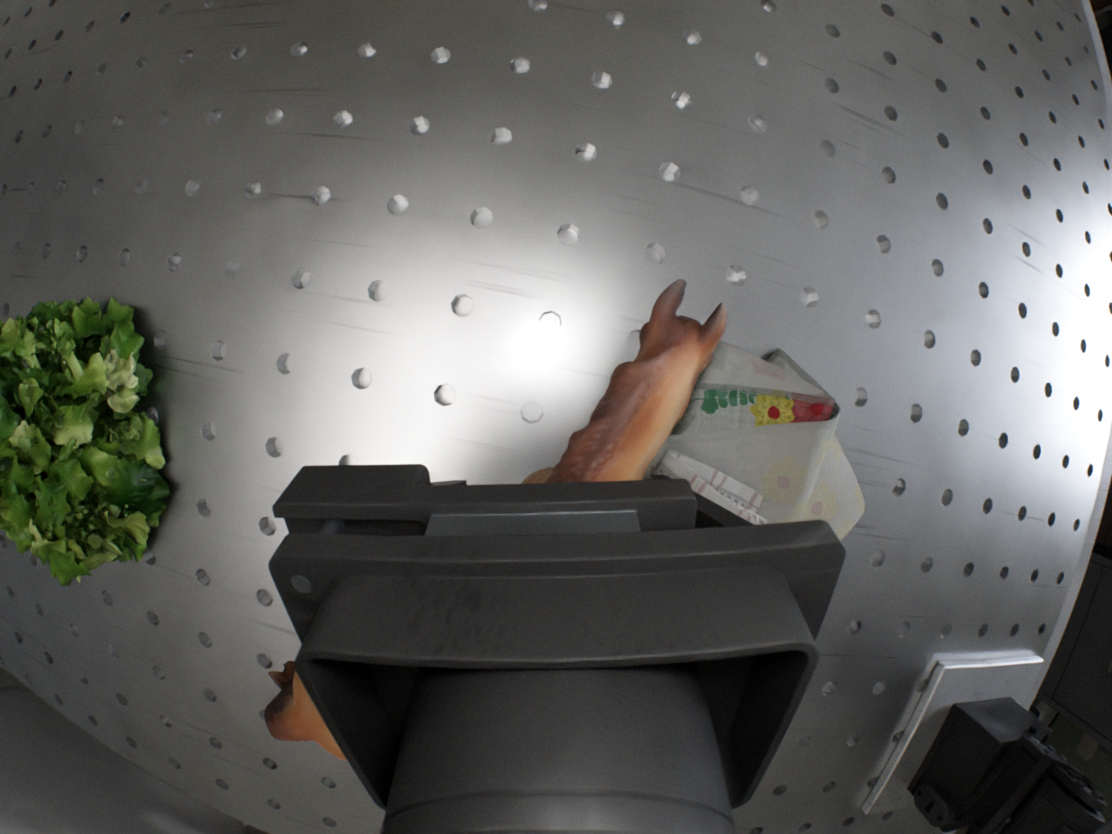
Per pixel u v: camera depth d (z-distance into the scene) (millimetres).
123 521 259
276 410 297
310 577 90
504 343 296
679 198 289
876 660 329
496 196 287
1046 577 330
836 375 303
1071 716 870
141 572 307
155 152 273
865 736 338
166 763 327
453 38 273
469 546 90
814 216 304
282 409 297
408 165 283
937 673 326
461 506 102
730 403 290
